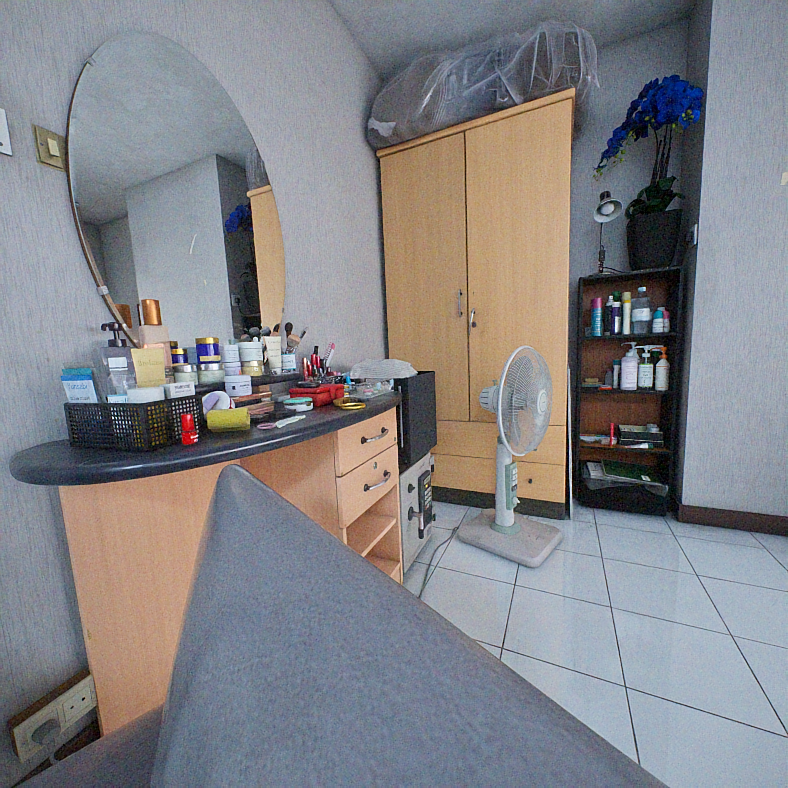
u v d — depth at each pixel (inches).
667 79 60.90
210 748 7.35
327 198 60.45
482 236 67.45
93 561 29.30
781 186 55.00
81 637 30.13
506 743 5.26
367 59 71.89
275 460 40.01
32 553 27.25
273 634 8.49
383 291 79.74
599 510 71.94
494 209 65.92
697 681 35.48
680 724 31.62
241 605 9.85
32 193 26.96
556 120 59.95
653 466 76.49
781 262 56.11
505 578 52.37
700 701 33.53
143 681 32.97
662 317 66.93
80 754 14.81
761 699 33.46
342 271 64.86
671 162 69.86
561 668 37.55
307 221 55.84
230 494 15.85
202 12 39.29
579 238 78.15
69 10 28.81
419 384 55.24
